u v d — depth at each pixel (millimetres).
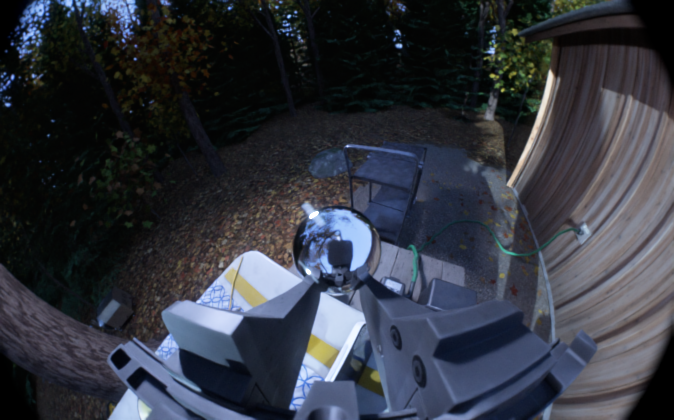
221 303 328
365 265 65
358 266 64
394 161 1218
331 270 64
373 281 76
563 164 709
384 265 879
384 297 58
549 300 613
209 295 344
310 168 2703
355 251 66
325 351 238
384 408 148
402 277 803
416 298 700
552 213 853
